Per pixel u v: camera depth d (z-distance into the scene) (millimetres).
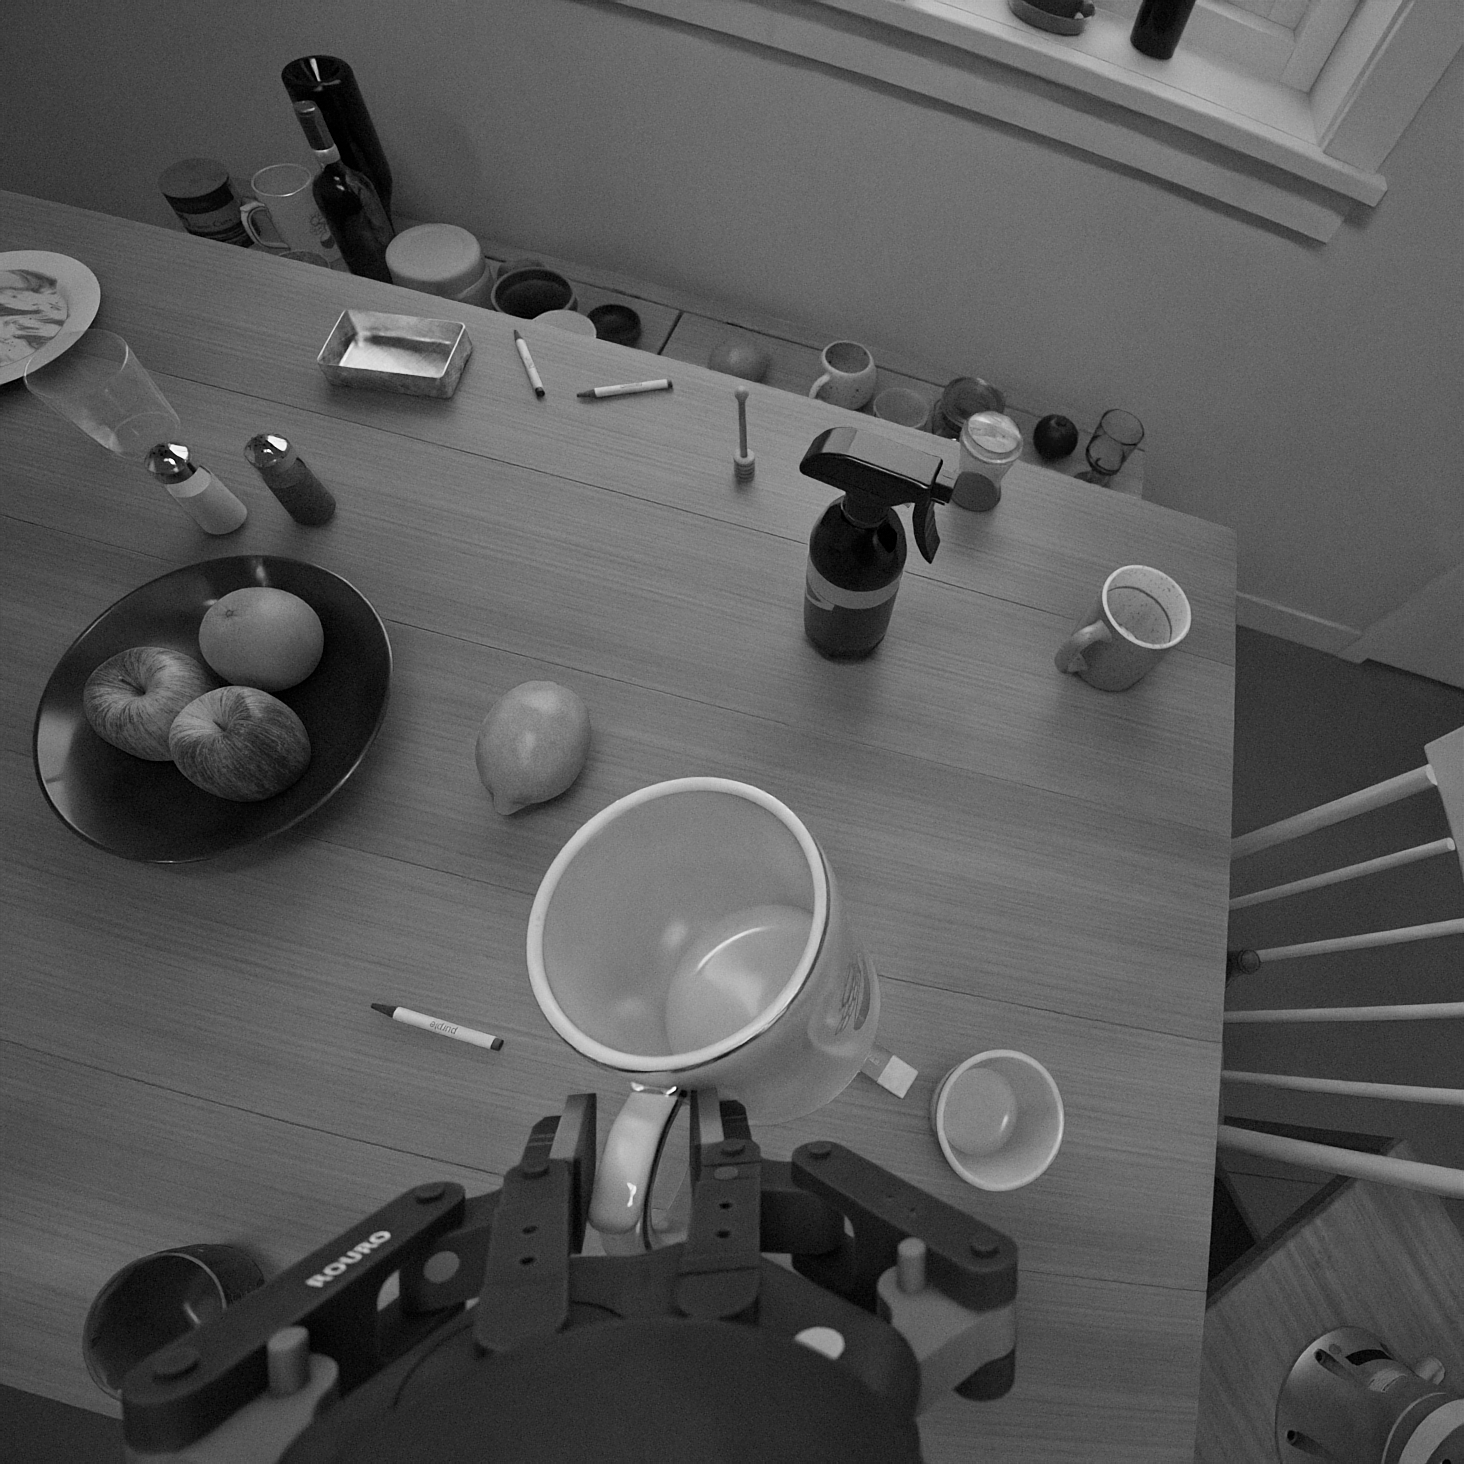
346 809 528
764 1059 192
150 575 557
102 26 919
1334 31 866
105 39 935
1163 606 690
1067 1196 537
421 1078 475
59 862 466
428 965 502
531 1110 483
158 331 643
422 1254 127
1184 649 760
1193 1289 529
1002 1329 122
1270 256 1010
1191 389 1232
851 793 623
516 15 876
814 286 1181
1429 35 738
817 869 203
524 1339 91
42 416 584
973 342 1228
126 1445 80
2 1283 372
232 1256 382
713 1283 106
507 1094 483
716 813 234
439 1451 59
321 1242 425
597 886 224
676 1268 120
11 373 575
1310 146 867
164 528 574
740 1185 137
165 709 461
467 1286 131
